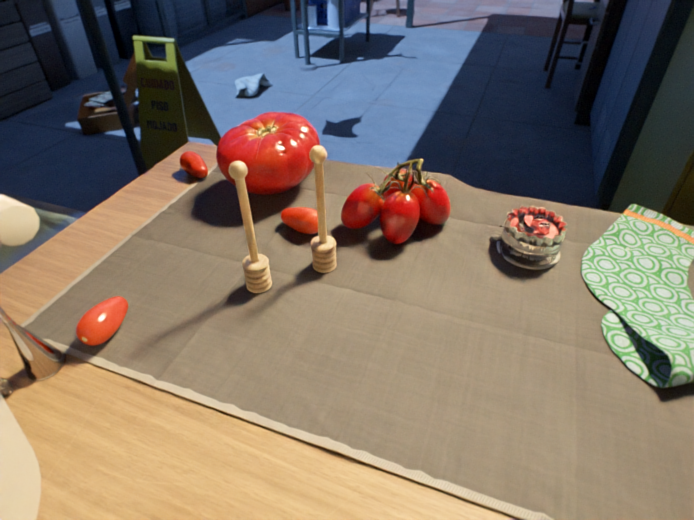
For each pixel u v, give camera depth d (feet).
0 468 0.684
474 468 0.842
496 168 7.527
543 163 7.632
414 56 12.212
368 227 1.422
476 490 0.812
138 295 1.205
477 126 8.780
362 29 14.422
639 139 5.314
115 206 1.546
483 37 13.516
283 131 1.451
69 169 7.719
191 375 1.008
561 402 0.941
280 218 1.464
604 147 6.294
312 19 11.728
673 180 3.956
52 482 0.839
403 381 0.989
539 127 8.705
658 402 0.940
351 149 8.123
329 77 11.040
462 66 11.523
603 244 1.318
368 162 7.746
